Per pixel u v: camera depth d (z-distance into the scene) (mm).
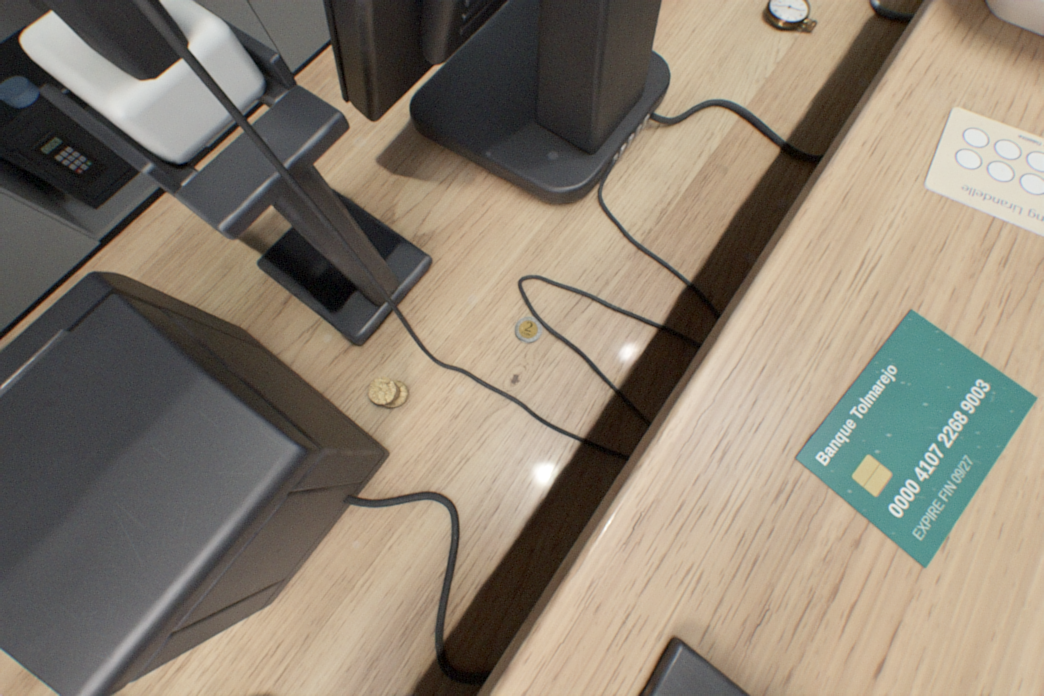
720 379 158
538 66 335
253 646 298
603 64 301
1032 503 142
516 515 318
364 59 257
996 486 144
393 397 310
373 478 329
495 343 359
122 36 153
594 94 323
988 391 153
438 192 406
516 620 297
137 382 202
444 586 299
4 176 1226
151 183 1402
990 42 202
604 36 282
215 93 156
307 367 358
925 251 171
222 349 258
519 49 422
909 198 178
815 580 137
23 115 1120
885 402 153
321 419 272
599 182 403
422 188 408
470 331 362
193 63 145
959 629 132
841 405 153
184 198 196
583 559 142
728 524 143
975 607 134
